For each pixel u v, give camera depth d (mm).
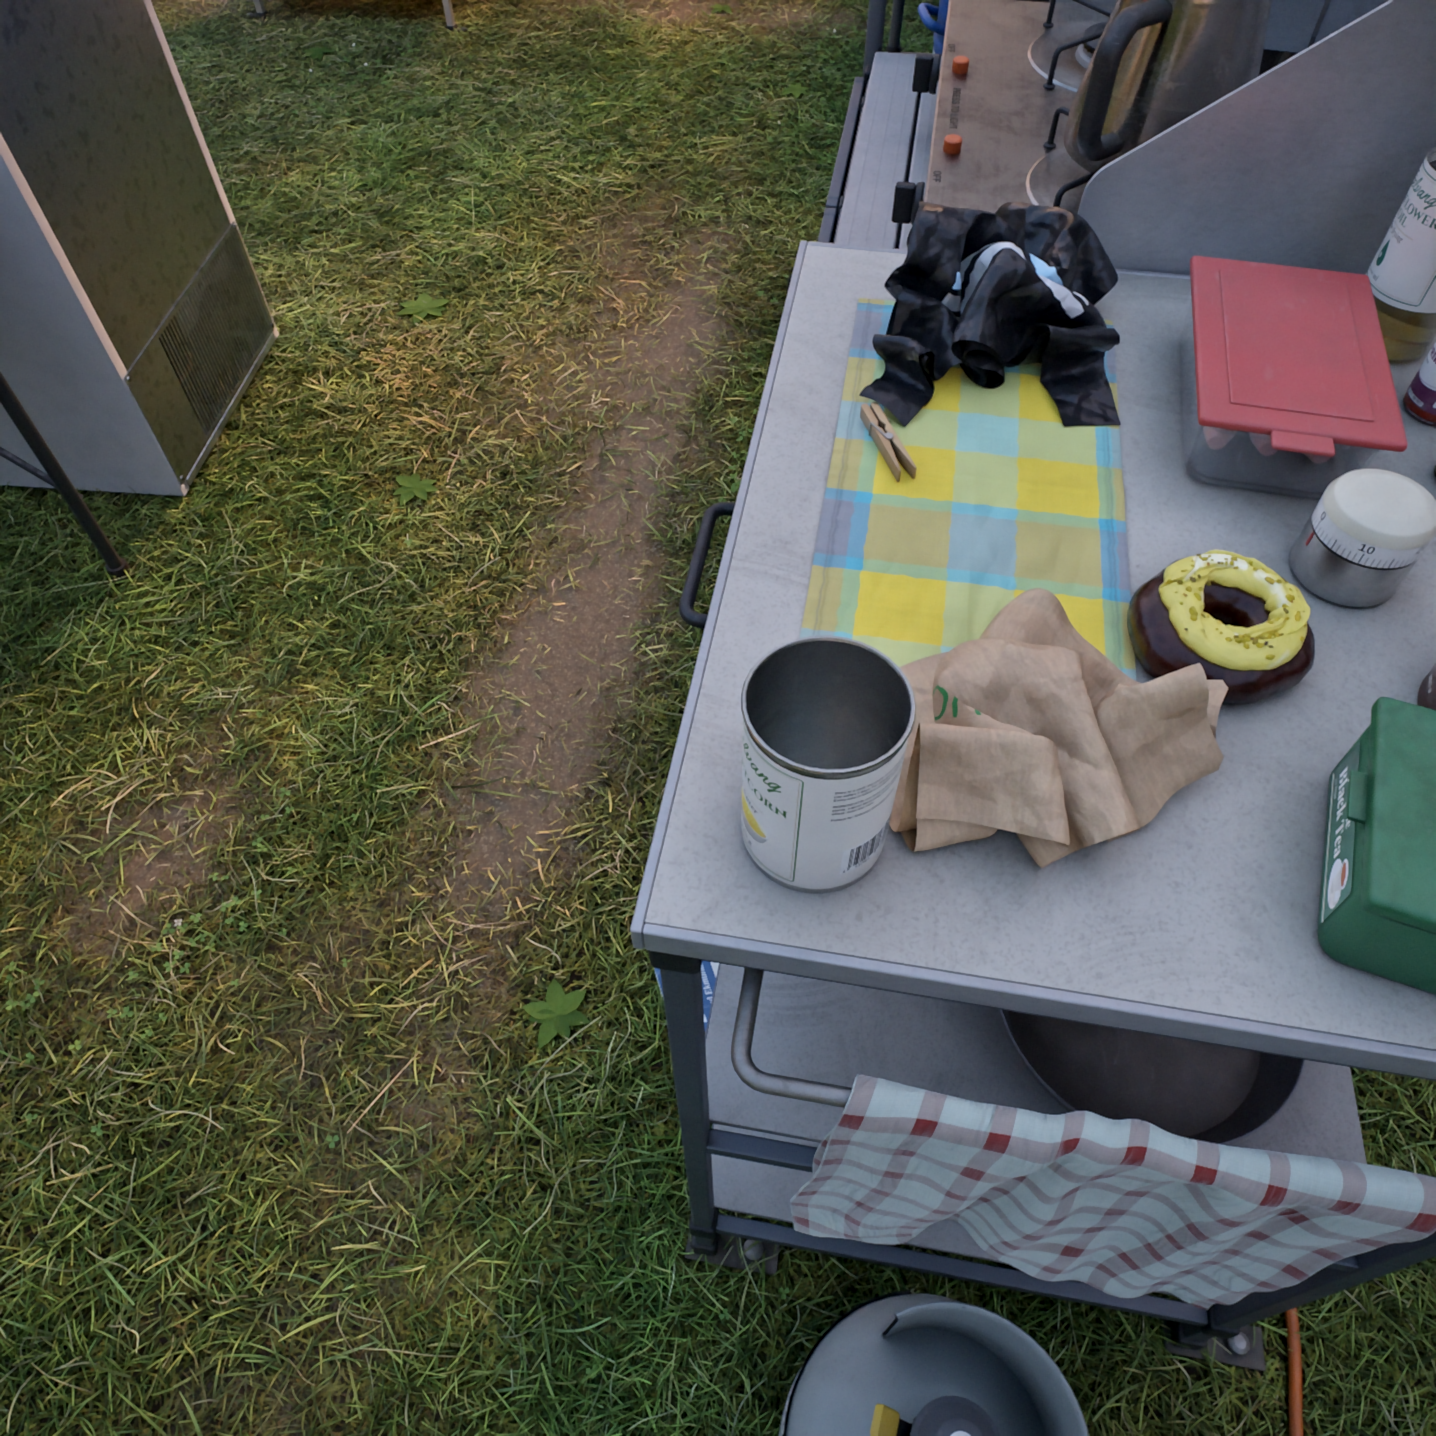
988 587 648
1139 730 516
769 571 659
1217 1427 1059
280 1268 1150
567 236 2391
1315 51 720
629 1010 1316
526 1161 1214
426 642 1653
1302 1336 1102
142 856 1452
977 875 533
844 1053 866
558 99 2730
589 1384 1074
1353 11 1131
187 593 1737
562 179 2522
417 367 2105
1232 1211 496
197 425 1882
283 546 1809
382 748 1543
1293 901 523
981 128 1047
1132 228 832
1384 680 605
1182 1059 858
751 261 2325
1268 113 754
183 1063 1283
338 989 1324
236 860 1439
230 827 1478
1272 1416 1065
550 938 1373
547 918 1394
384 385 2072
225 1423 1065
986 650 545
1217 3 802
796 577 656
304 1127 1223
